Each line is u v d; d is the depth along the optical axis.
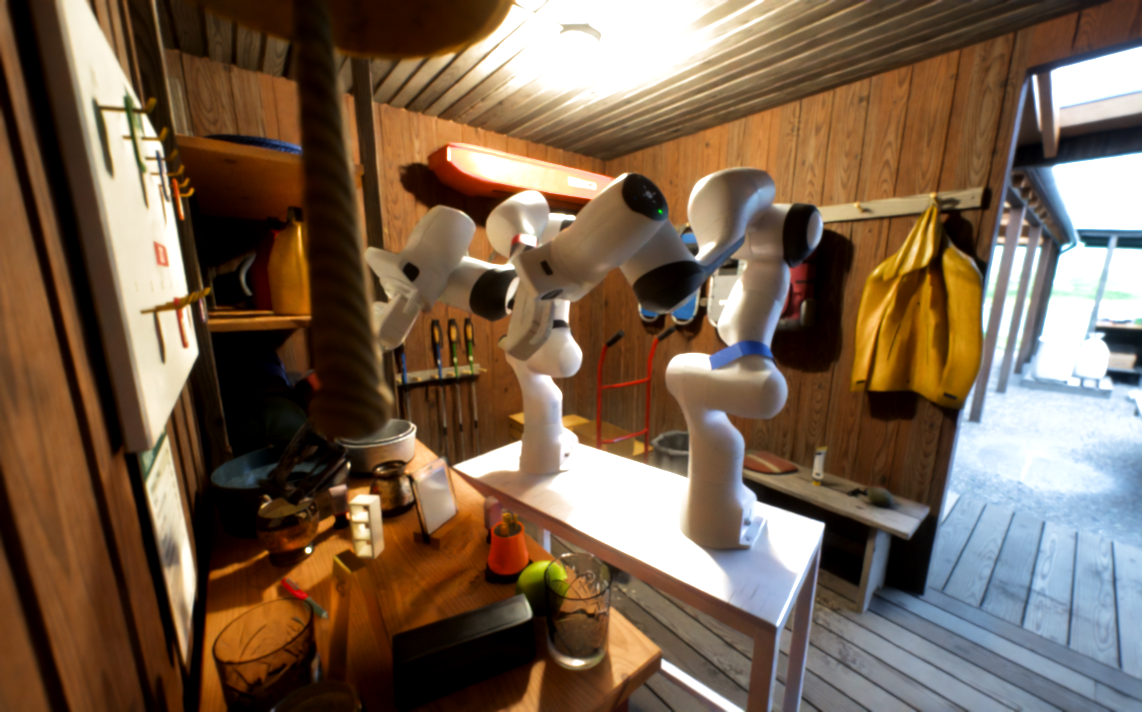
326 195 0.155
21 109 0.280
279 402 1.066
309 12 0.146
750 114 2.182
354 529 0.680
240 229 1.827
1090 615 1.760
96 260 0.333
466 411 2.649
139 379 0.360
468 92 1.965
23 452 0.219
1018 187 3.159
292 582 0.610
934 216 1.592
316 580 0.635
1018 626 1.703
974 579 1.971
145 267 0.456
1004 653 1.575
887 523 1.649
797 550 0.852
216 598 0.598
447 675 0.459
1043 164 2.330
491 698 0.457
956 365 1.604
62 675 0.224
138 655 0.349
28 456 0.223
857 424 1.983
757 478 2.037
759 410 0.758
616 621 0.562
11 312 0.229
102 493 0.322
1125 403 4.986
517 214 0.891
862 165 1.849
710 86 1.876
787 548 0.858
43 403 0.248
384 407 0.176
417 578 0.641
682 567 0.798
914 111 1.692
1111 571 2.034
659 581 0.800
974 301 1.548
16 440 0.215
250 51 1.618
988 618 1.740
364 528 0.707
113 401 0.375
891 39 1.507
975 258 1.605
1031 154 2.347
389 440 0.975
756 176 0.728
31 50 0.312
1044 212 4.641
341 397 0.166
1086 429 4.066
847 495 1.867
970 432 3.958
